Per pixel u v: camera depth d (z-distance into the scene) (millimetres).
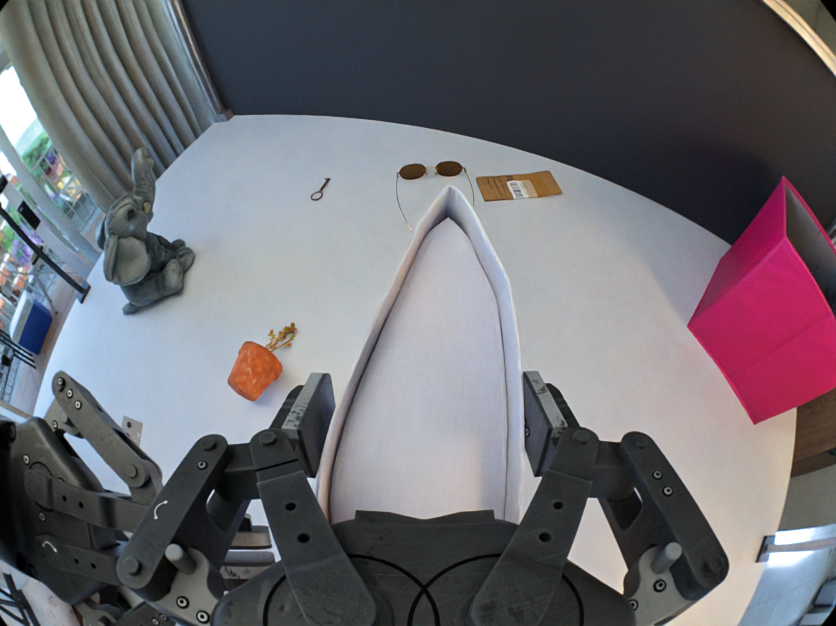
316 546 50
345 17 487
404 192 611
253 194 653
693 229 544
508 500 113
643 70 357
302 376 464
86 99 591
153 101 937
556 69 452
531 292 500
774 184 323
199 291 548
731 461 330
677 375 416
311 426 101
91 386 470
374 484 107
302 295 525
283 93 739
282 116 810
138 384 469
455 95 600
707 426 369
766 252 244
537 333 470
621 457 76
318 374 122
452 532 60
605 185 602
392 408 120
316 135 734
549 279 508
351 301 513
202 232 619
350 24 503
